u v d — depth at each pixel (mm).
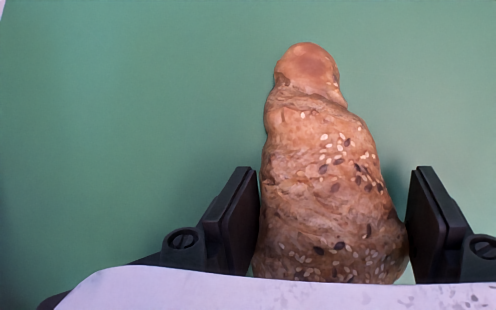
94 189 184
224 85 155
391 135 130
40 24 206
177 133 164
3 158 220
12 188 216
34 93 205
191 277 50
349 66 136
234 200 99
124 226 176
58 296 75
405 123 128
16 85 214
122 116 176
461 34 118
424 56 124
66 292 77
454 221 69
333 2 137
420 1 124
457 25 118
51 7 202
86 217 187
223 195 100
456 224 68
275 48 147
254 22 150
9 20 223
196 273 51
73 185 190
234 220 94
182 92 163
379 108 132
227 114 155
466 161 119
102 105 181
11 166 216
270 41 148
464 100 119
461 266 58
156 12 169
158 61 168
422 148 125
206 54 159
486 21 113
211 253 86
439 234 71
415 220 95
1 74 223
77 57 190
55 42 198
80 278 190
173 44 165
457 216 70
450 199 78
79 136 188
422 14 124
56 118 196
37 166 203
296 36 144
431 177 91
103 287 50
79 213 189
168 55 166
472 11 115
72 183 190
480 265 56
